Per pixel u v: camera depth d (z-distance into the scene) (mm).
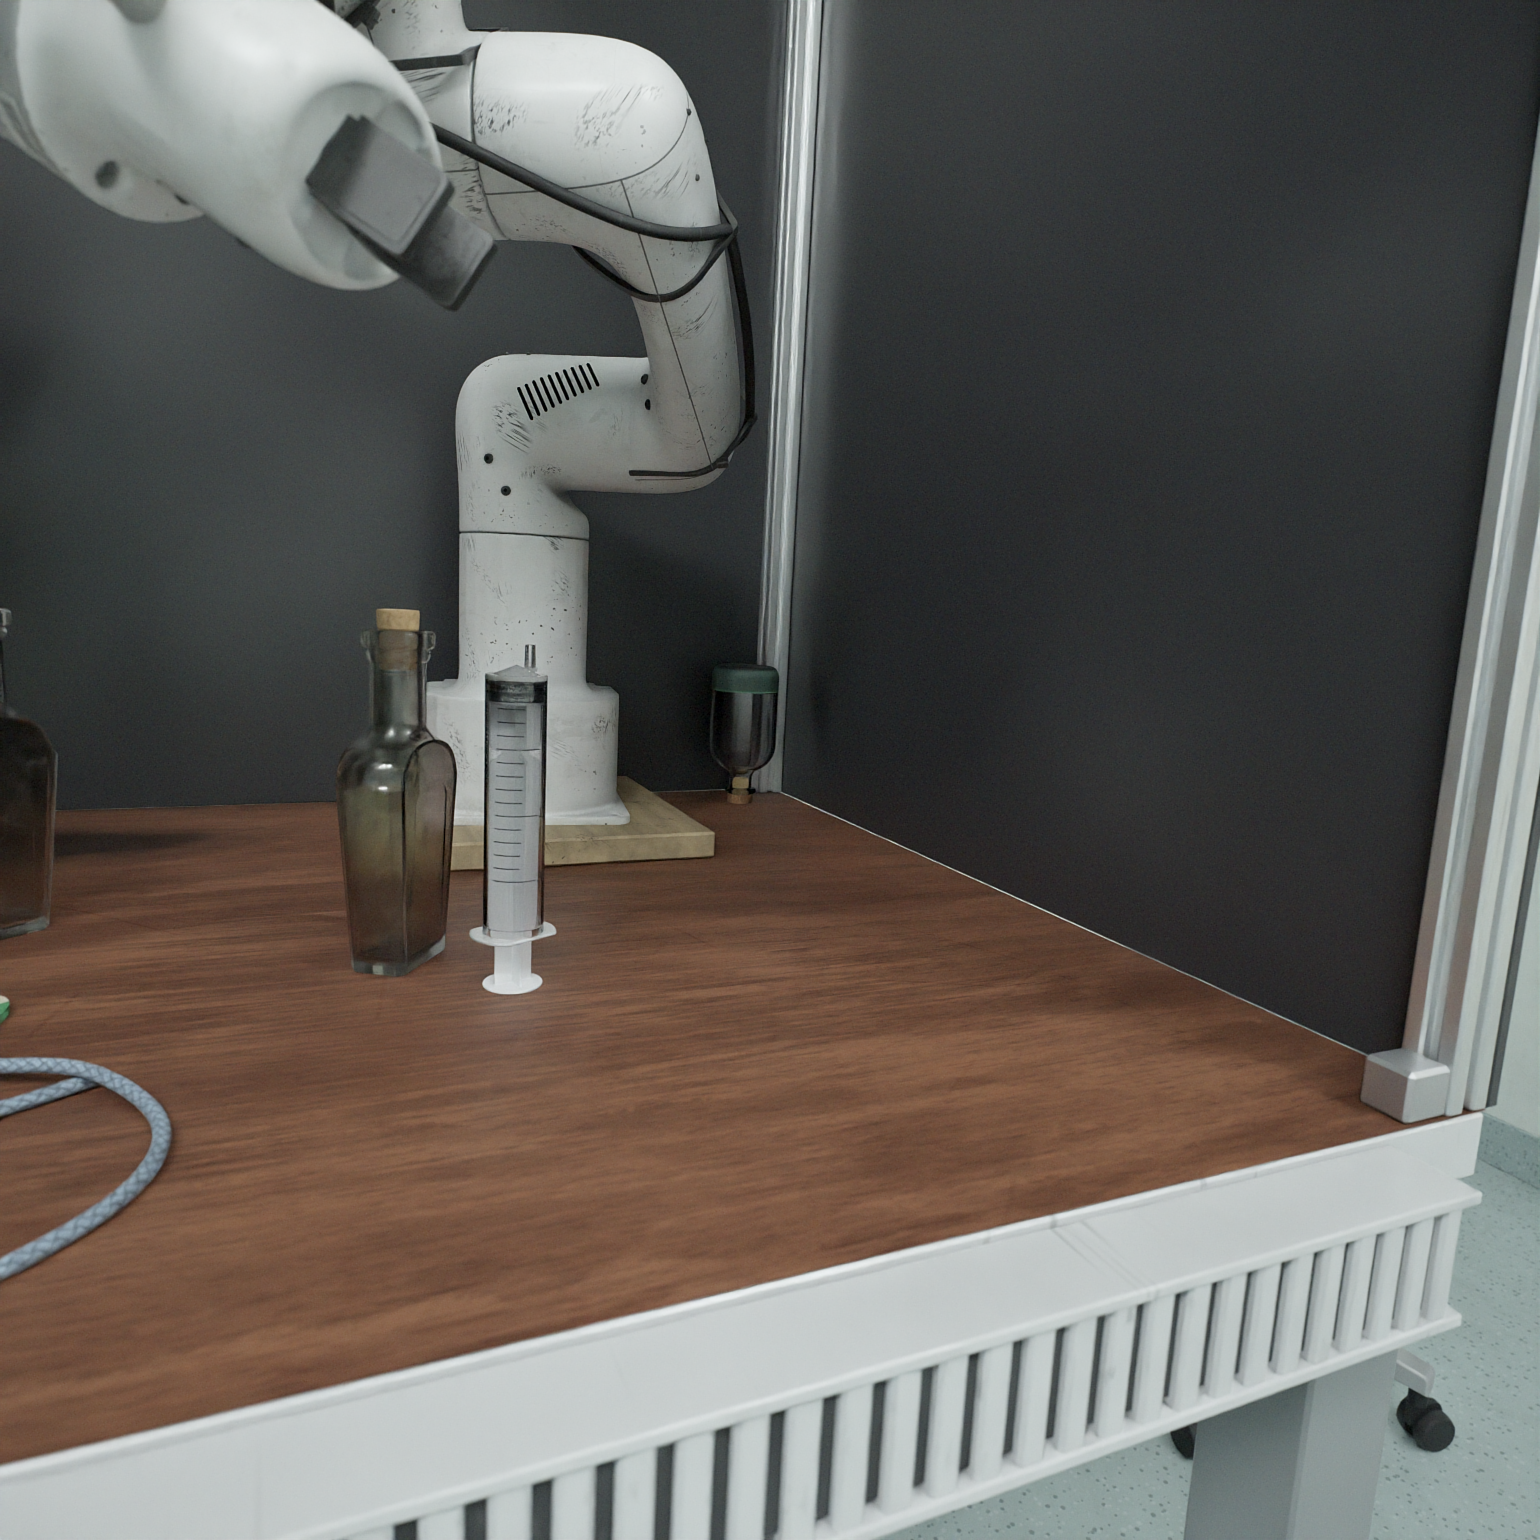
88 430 668
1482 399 362
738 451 844
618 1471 212
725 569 856
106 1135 304
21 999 395
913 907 573
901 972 471
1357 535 406
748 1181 297
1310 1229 293
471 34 446
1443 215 373
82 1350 221
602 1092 345
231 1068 349
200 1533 184
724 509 847
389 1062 359
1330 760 418
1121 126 515
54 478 665
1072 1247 279
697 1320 244
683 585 844
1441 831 358
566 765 651
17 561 664
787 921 537
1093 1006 442
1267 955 446
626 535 819
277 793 747
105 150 239
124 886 539
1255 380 447
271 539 720
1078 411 547
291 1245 259
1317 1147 333
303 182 229
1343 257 409
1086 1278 267
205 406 692
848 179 764
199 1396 210
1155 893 504
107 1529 184
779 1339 239
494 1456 203
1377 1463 390
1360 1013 408
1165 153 490
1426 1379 1279
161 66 210
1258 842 450
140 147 229
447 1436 208
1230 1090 370
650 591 833
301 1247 258
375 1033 381
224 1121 315
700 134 470
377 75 225
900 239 701
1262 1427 385
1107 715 531
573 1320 238
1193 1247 282
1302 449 427
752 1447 223
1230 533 460
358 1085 342
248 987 417
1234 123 454
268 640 729
